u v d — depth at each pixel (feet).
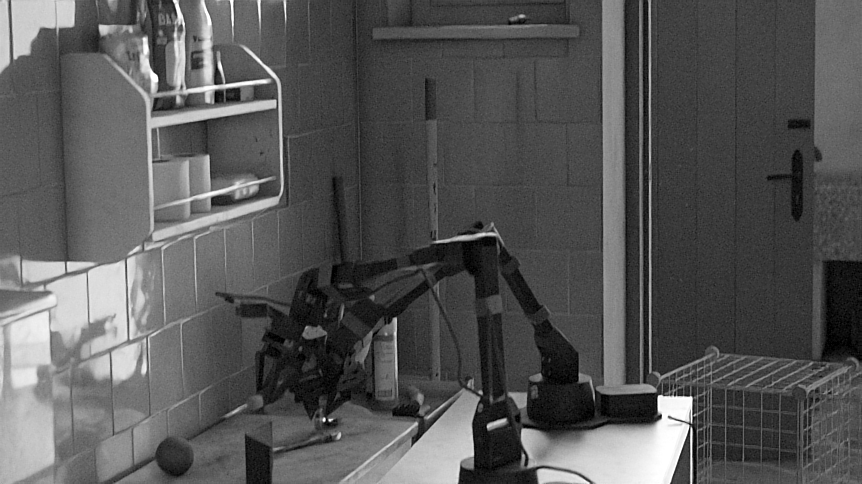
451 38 14.457
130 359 10.838
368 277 10.125
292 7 13.341
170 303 11.376
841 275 29.091
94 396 10.395
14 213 9.468
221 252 12.144
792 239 21.503
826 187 27.202
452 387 13.360
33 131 9.647
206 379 11.944
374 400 13.020
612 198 14.792
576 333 14.593
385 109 14.780
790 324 21.630
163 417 11.304
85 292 10.258
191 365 11.708
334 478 10.602
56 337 9.938
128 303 10.797
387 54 14.718
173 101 10.615
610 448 11.260
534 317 11.829
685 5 21.280
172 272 11.396
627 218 15.405
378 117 14.803
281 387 10.288
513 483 9.664
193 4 10.970
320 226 14.021
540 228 14.565
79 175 9.963
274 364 10.241
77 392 10.192
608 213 14.636
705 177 21.507
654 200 21.597
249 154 11.811
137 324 10.921
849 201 27.145
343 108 14.490
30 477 8.495
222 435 11.710
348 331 11.276
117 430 10.684
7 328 8.258
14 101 9.447
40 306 8.497
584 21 14.267
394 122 14.774
